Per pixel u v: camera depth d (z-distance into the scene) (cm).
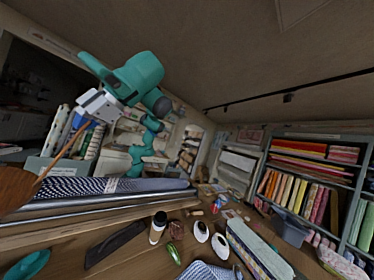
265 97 135.4
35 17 125.4
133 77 21.4
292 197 134.4
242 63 98.1
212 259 35.2
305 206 128.1
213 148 310.3
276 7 55.7
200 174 281.2
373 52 63.1
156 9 77.1
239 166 204.2
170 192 61.3
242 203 88.1
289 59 81.8
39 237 26.5
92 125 22.4
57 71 285.4
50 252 24.9
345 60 71.2
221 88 146.4
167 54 116.6
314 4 51.2
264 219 73.2
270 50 79.8
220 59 101.4
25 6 113.7
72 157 121.8
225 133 287.2
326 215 120.5
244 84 124.4
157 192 56.4
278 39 71.6
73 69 265.1
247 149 195.0
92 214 37.3
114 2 81.5
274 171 159.7
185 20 78.2
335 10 52.7
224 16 68.7
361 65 71.1
